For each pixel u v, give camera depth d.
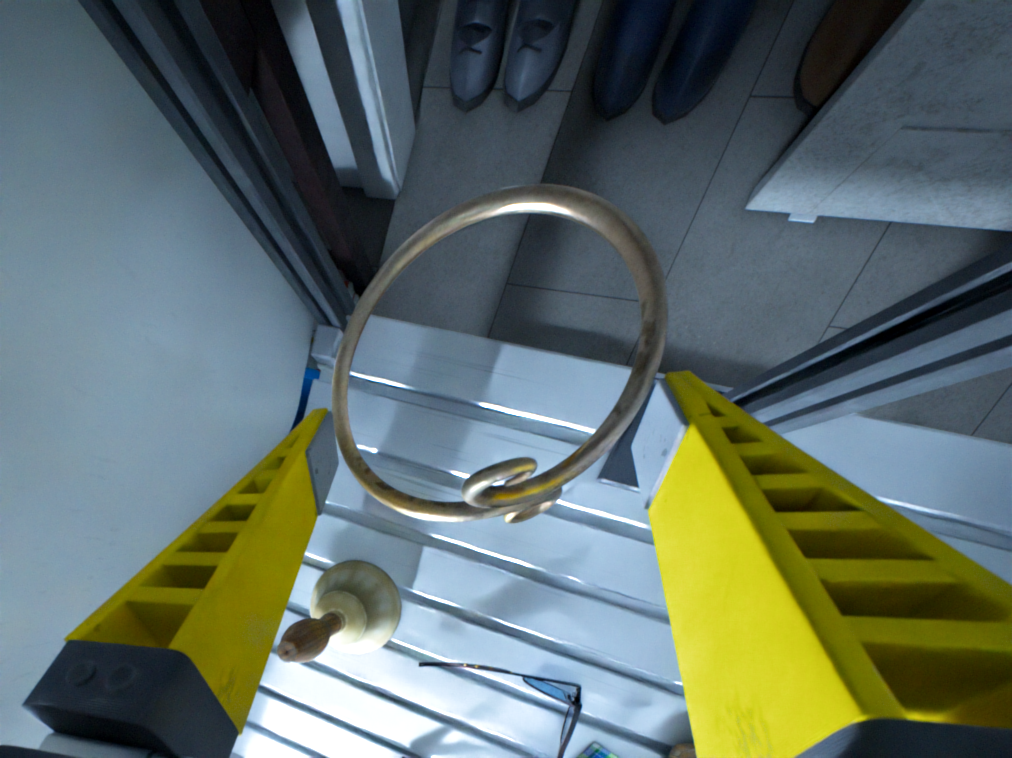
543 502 0.100
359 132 0.826
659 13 0.716
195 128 0.160
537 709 0.356
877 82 0.567
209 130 0.155
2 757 0.053
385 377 0.321
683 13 0.767
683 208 0.837
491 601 0.343
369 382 0.336
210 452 0.274
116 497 0.219
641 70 0.760
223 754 0.074
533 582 0.329
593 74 0.824
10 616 0.191
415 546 0.350
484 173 0.918
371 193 0.981
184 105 0.147
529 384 0.293
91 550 0.217
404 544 0.353
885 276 0.778
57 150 0.138
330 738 0.433
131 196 0.166
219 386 0.252
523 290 0.954
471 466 0.320
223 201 0.208
